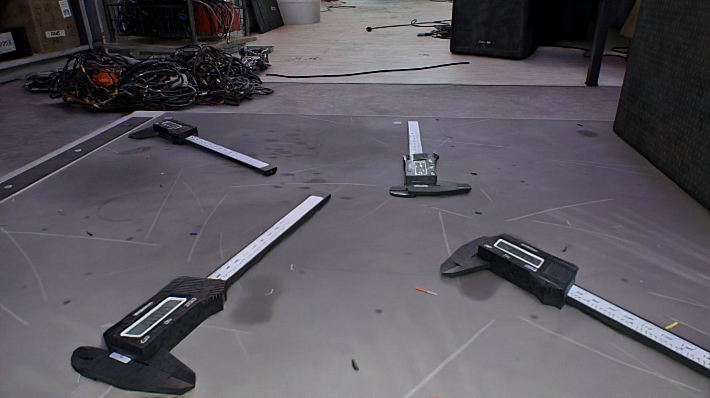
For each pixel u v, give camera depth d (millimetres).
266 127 637
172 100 1391
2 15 1896
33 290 312
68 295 307
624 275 320
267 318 284
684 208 408
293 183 466
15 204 430
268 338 268
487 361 251
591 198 428
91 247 361
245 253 337
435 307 291
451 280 317
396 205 420
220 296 284
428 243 360
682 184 436
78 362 248
